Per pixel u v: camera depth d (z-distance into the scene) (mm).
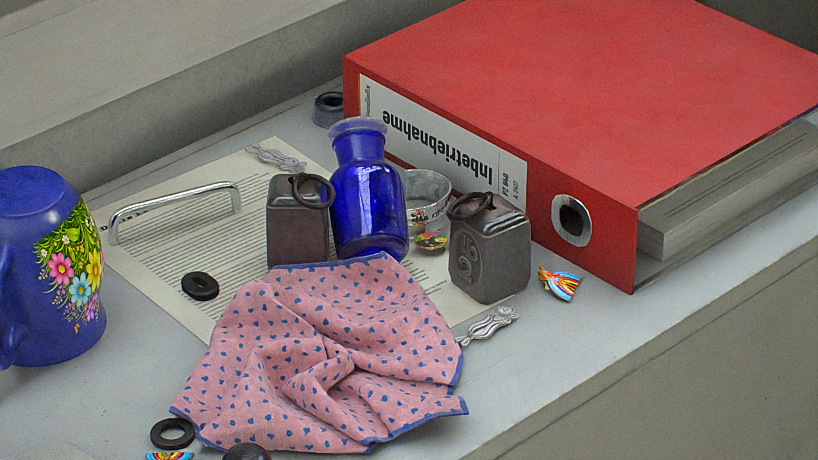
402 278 1538
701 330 1555
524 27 1742
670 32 1734
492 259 1518
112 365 1480
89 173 1785
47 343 1472
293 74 1913
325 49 1930
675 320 1525
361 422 1405
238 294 1484
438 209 1610
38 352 1473
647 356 1512
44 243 1427
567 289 1552
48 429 1421
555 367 1478
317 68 1933
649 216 1588
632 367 1504
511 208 1524
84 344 1489
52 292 1441
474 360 1485
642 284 1558
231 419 1390
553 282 1553
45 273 1433
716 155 1573
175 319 1526
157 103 1808
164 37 1675
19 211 1424
